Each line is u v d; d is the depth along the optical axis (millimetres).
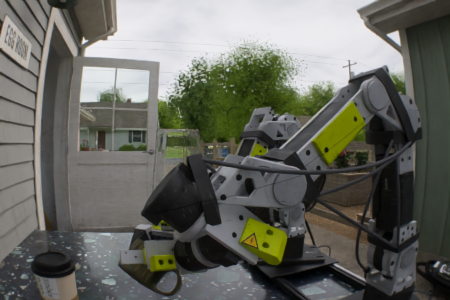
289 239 762
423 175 2084
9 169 1208
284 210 319
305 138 352
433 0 1503
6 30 967
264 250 298
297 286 648
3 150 1128
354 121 336
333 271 700
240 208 327
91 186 2788
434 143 1981
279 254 300
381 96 343
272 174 310
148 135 3075
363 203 4913
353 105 335
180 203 293
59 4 1381
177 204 292
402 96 367
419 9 1718
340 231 3346
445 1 1434
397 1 1821
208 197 288
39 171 1713
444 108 1854
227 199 295
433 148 1993
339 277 667
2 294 433
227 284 676
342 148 331
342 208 4675
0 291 442
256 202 303
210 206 288
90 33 3004
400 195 366
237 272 752
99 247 876
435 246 1862
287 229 805
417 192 2158
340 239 3032
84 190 2751
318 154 328
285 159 316
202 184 295
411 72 2172
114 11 2727
